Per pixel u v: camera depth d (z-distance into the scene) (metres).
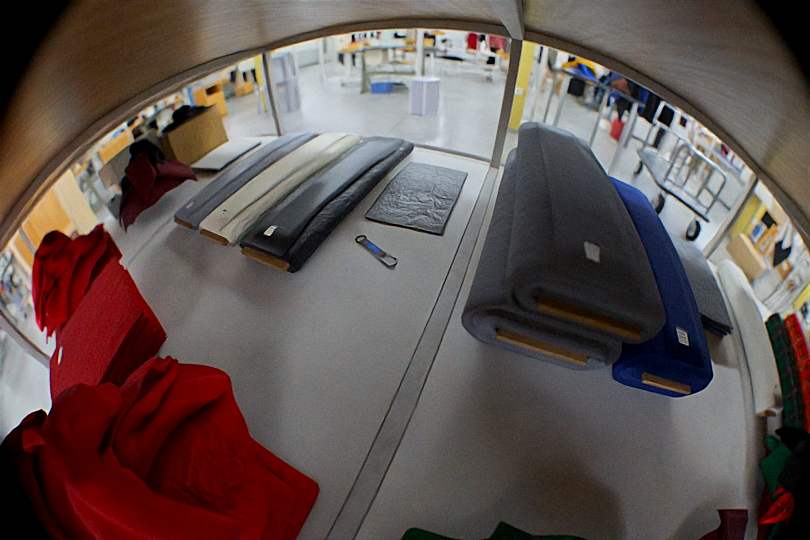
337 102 2.929
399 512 0.292
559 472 0.319
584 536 0.227
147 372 0.255
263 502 0.221
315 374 0.435
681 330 0.325
